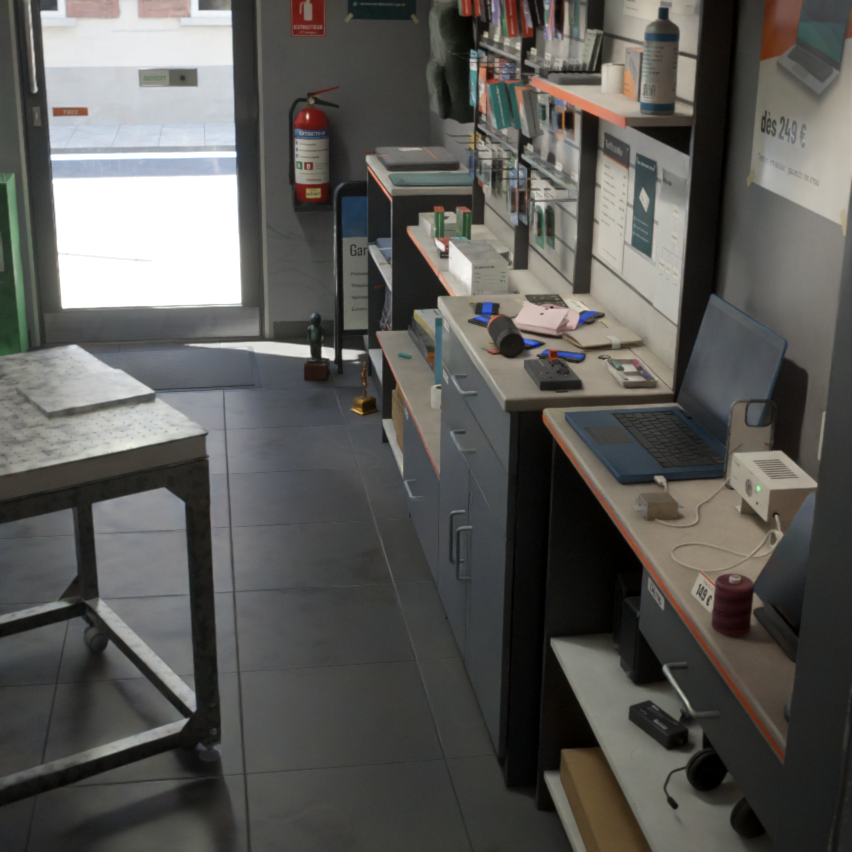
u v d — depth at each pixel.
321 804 2.920
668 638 1.971
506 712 2.922
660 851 2.118
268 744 3.134
